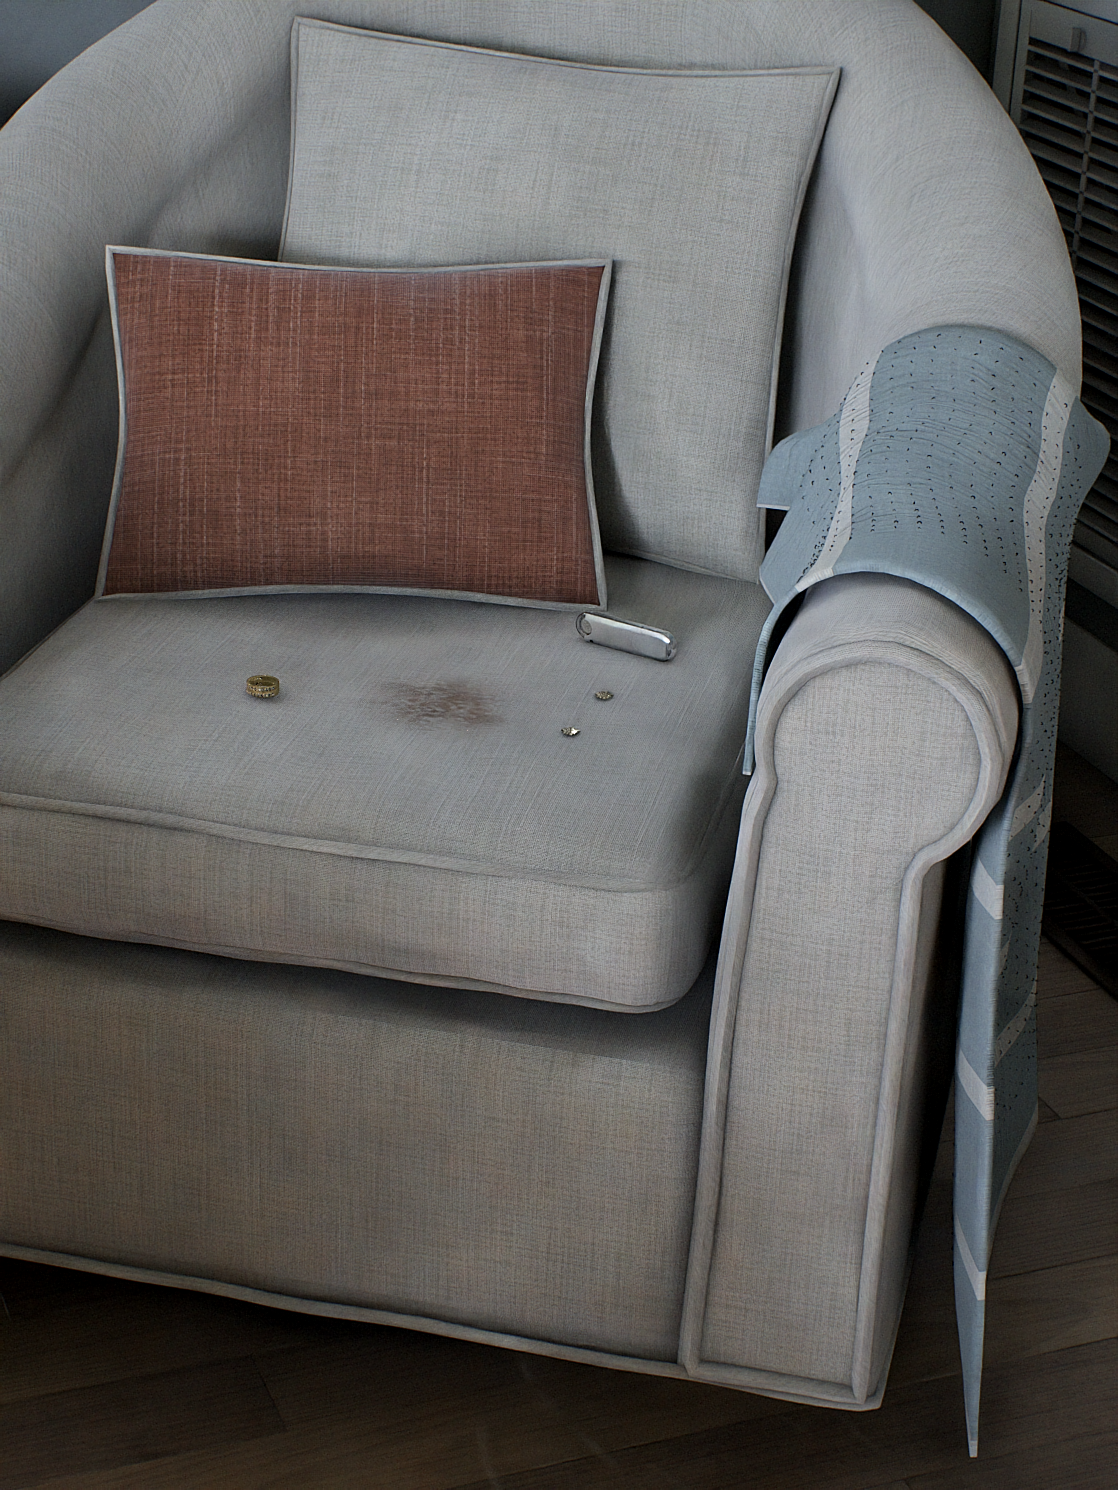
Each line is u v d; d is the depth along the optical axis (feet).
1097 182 8.546
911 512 5.107
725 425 6.154
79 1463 5.463
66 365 6.099
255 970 5.323
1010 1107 6.051
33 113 6.350
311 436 5.908
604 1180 5.181
